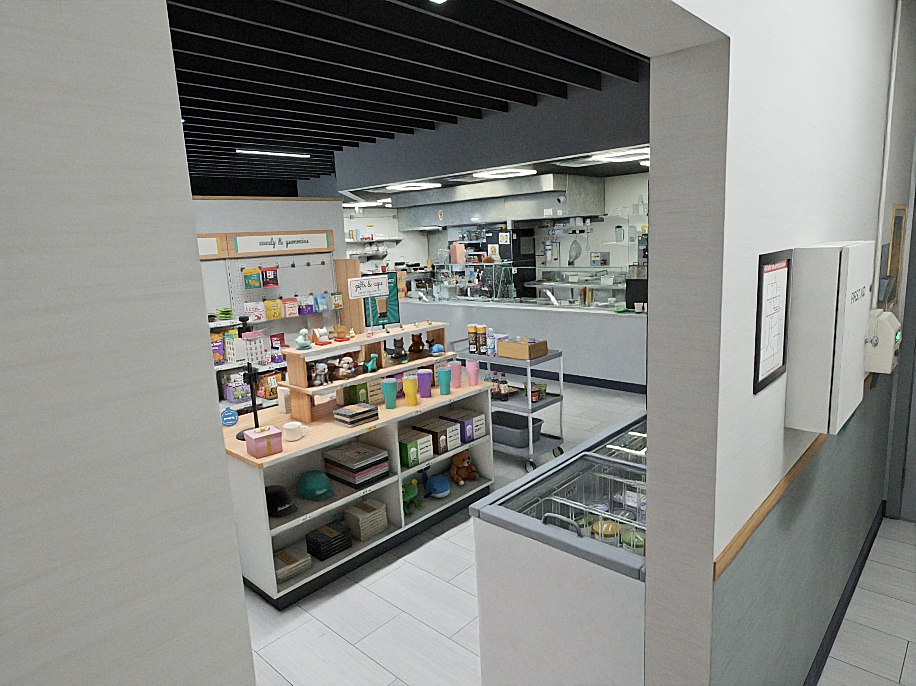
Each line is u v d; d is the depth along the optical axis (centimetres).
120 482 36.0
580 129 623.0
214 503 40.6
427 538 346.3
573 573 168.3
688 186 113.1
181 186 37.1
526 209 916.1
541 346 431.1
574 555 167.4
